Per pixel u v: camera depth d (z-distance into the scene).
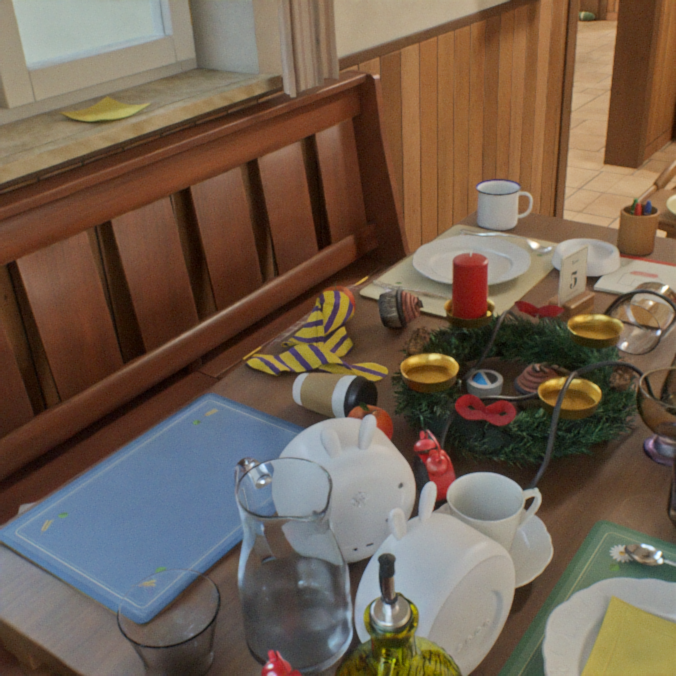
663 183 1.885
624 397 1.088
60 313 1.570
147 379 1.749
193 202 1.791
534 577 0.881
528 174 3.227
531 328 1.261
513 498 0.921
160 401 1.803
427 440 1.007
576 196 3.959
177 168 1.730
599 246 1.577
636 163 4.226
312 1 1.859
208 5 1.928
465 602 0.727
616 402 1.091
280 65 1.975
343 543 0.898
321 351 1.297
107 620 0.887
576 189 4.038
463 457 1.092
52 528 1.007
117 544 0.978
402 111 2.425
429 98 2.524
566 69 3.246
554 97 3.245
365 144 2.219
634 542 0.937
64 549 0.975
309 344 1.334
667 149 4.481
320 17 1.915
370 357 1.321
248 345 1.991
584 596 0.849
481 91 2.770
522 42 2.918
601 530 0.956
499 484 0.932
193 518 1.009
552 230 1.715
